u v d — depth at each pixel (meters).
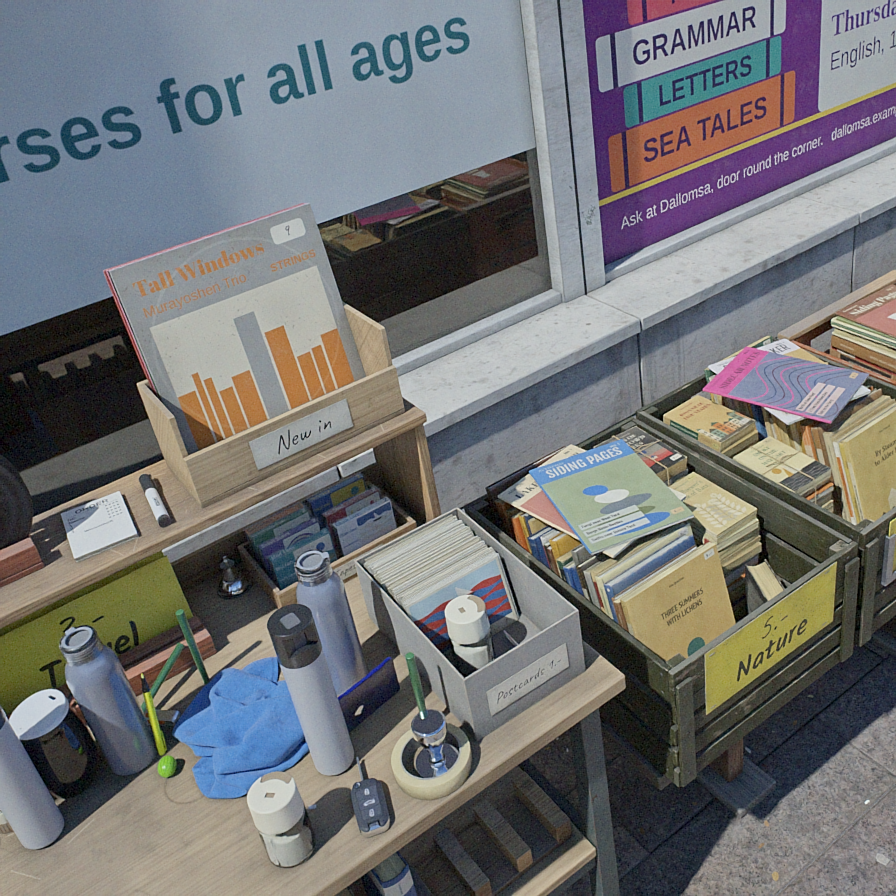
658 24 2.610
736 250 2.860
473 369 2.449
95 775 1.332
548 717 1.323
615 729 1.748
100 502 1.445
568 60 2.418
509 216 3.314
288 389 1.556
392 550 1.488
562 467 1.890
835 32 3.042
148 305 1.417
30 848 1.235
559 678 1.355
